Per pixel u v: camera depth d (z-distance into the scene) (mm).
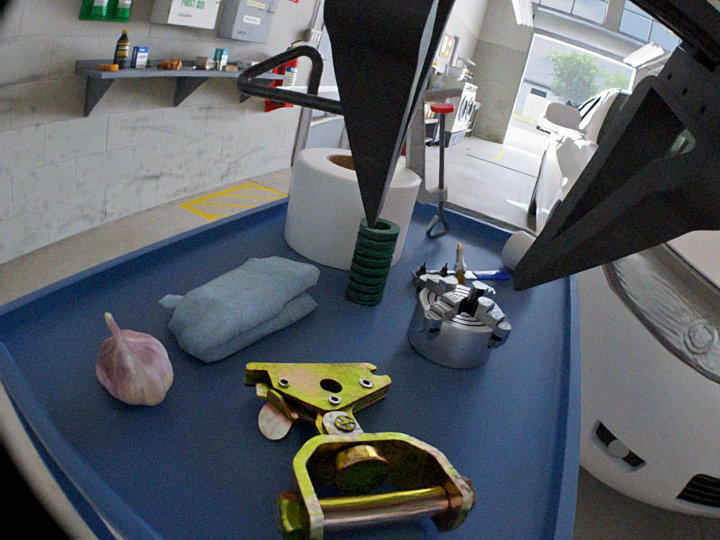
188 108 2204
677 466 709
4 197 1119
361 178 108
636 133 108
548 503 217
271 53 2783
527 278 123
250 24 2255
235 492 180
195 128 2334
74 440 157
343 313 387
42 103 1197
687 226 88
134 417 197
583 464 957
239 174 2980
